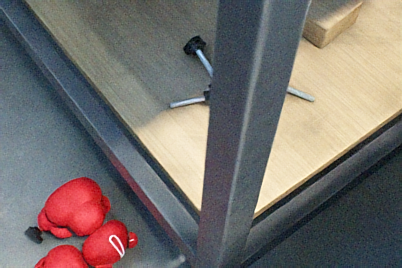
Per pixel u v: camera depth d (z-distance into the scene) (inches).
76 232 34.15
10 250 36.03
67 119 42.29
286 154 28.91
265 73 13.28
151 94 30.93
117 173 39.68
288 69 13.94
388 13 35.48
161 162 28.38
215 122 16.07
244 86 13.57
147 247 36.50
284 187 27.77
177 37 33.54
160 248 36.49
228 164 16.83
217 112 15.62
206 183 19.28
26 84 44.15
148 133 29.39
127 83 31.33
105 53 32.60
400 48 33.68
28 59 45.70
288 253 36.57
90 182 35.11
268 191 27.61
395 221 38.17
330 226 37.80
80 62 32.14
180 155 28.66
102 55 32.50
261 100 14.22
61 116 42.43
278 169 28.37
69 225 34.30
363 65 32.74
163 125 29.73
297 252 36.63
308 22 32.73
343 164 29.51
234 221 20.04
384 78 32.21
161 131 29.50
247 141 15.54
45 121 42.11
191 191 27.47
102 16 34.40
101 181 39.26
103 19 34.25
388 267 36.19
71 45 32.89
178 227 27.09
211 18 34.60
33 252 36.01
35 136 41.29
